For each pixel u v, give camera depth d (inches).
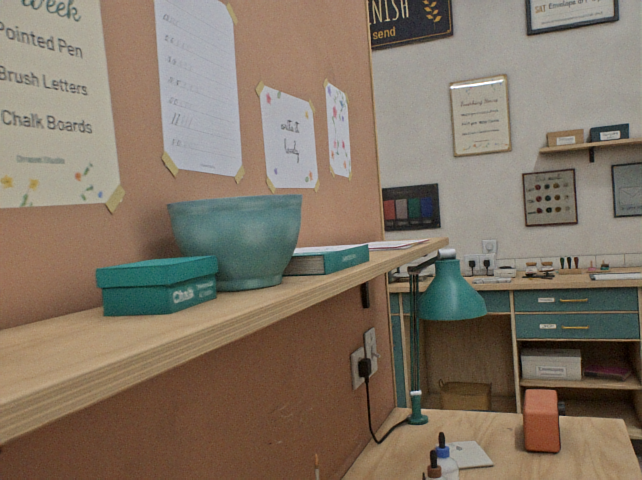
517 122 136.04
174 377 28.45
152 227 27.54
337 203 52.10
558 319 115.52
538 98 134.01
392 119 146.96
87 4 24.35
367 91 63.27
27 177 21.02
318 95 49.20
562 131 126.99
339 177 53.01
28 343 16.55
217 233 24.25
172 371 28.33
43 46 22.05
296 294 23.53
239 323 19.12
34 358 14.39
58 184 22.34
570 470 47.07
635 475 45.39
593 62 129.33
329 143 50.98
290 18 44.52
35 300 21.07
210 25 33.46
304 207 44.95
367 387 54.07
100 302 24.09
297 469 41.03
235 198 23.99
